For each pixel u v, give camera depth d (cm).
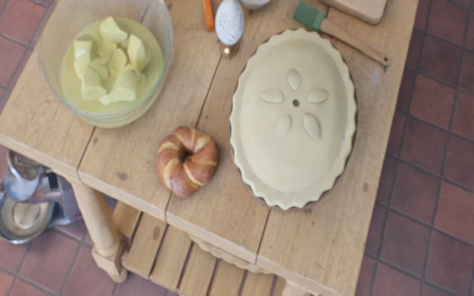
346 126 100.0
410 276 191.1
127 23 110.2
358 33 115.4
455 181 204.4
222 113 107.6
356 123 100.8
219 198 101.4
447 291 189.8
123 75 100.2
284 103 98.4
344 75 103.8
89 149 103.8
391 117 108.7
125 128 105.6
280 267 97.6
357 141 106.5
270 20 115.7
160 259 166.7
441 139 210.3
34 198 175.8
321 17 115.1
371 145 106.3
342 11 116.8
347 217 101.0
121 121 102.5
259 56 104.5
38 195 176.1
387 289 189.2
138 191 101.3
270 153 95.9
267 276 166.1
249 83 102.0
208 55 112.1
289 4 117.3
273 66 102.1
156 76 106.2
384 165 205.6
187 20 114.9
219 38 113.6
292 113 97.7
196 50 112.4
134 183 101.8
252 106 99.3
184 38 113.3
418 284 190.3
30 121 105.4
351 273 97.4
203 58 111.8
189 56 111.8
